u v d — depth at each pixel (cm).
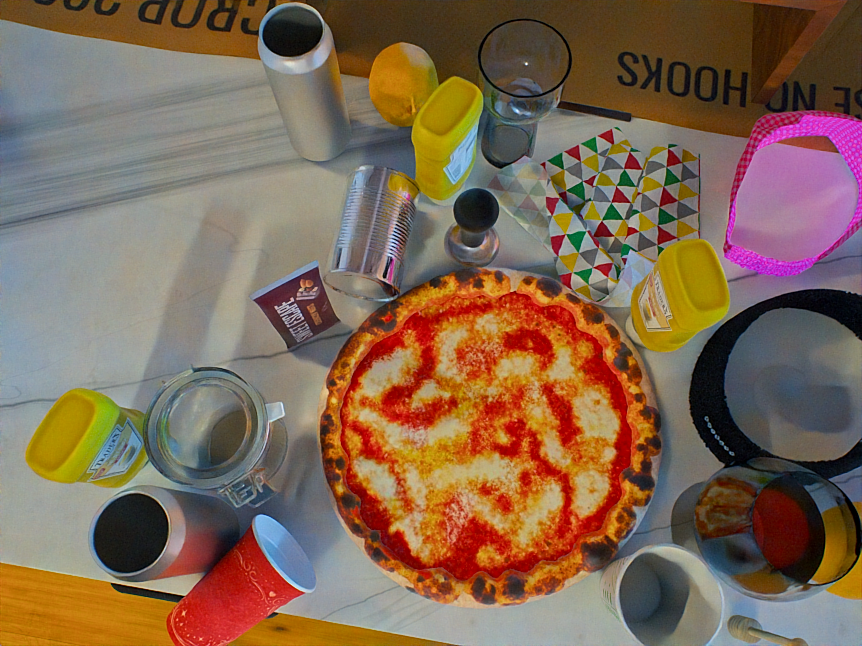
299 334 63.3
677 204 72.1
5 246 71.9
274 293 54.0
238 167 74.2
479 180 73.5
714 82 76.5
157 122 75.9
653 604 60.7
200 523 52.1
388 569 60.6
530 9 79.6
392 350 67.5
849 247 70.8
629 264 67.9
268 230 72.1
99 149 75.0
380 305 69.5
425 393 66.0
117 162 74.6
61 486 64.7
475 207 62.8
